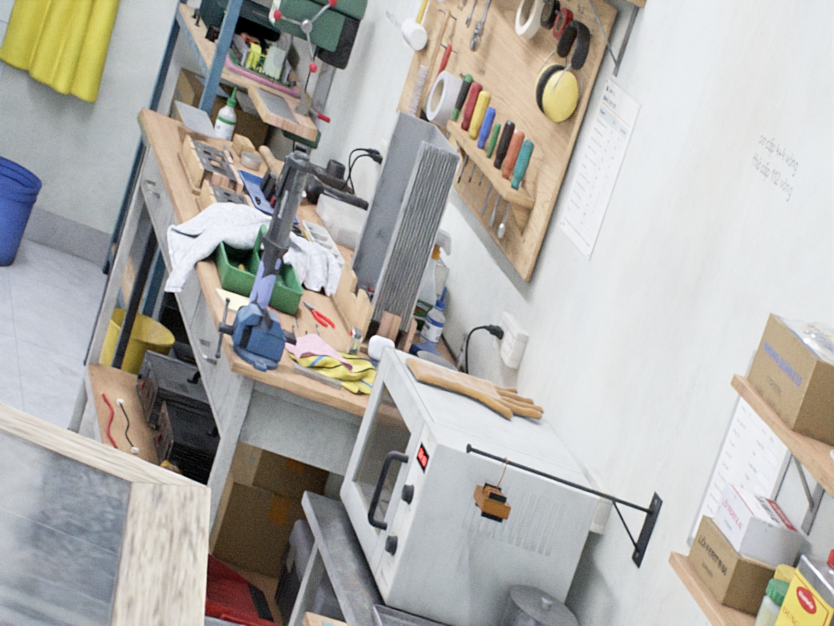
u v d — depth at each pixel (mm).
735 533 3098
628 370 3885
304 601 4026
